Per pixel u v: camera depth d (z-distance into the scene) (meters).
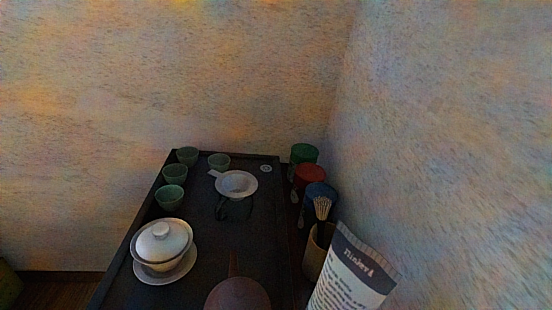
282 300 0.417
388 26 0.455
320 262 0.452
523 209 0.213
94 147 0.789
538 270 0.200
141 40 0.629
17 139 0.762
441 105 0.314
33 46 0.625
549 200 0.196
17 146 0.774
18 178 0.840
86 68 0.659
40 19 0.595
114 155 0.809
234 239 0.514
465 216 0.268
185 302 0.405
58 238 1.009
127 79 0.680
